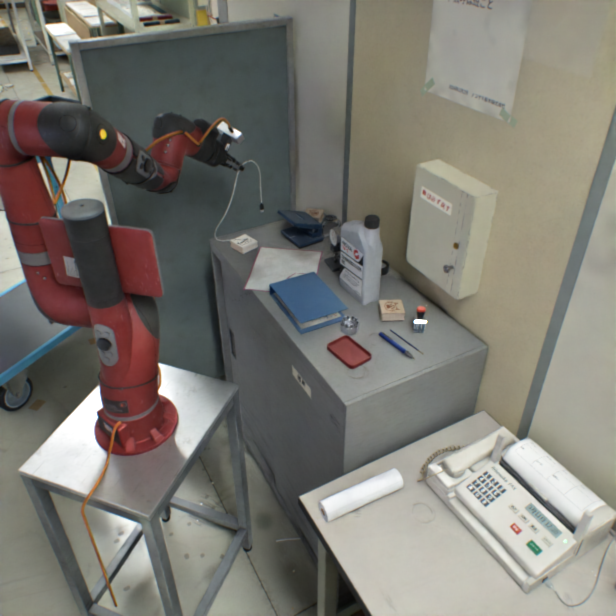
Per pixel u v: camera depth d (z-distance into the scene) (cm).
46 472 142.4
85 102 177.9
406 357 153.2
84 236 117.5
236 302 205.4
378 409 146.7
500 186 137.4
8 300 287.8
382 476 142.3
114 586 200.0
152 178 144.1
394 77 160.5
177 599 157.3
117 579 201.9
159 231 211.7
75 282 132.5
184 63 186.5
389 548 132.8
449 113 145.6
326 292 170.2
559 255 128.1
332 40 182.2
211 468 238.0
